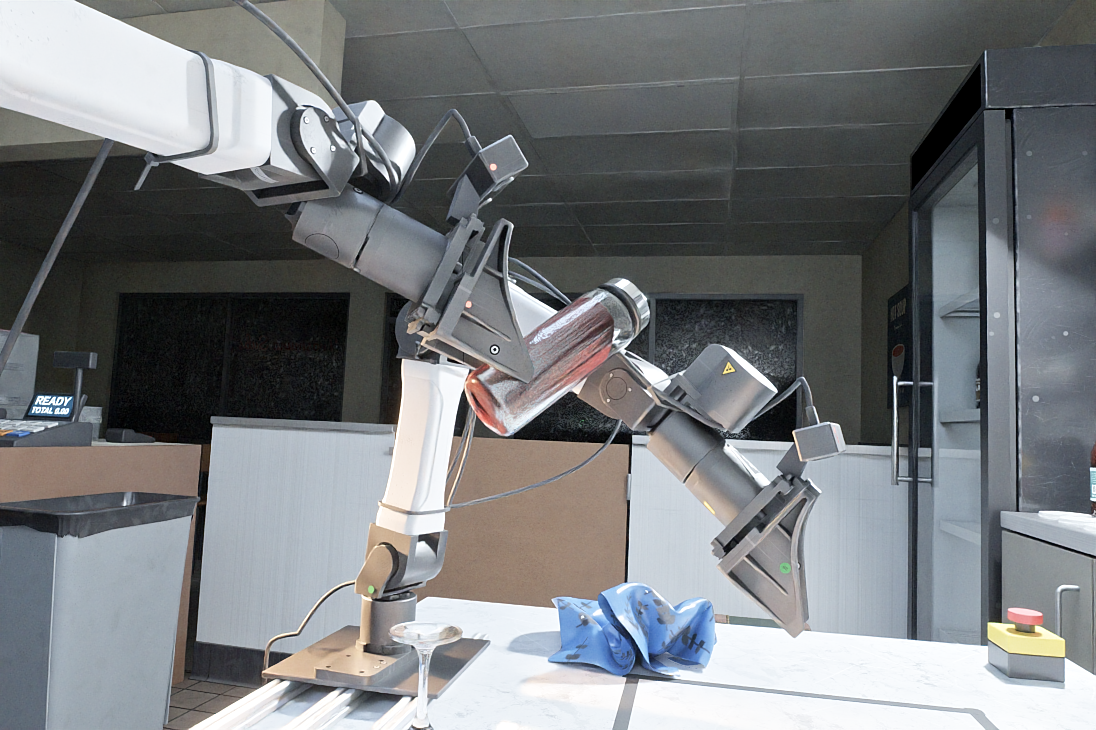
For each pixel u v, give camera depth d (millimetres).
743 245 6484
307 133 466
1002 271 1659
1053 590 1332
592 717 745
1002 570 1568
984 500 1645
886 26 2962
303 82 2905
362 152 503
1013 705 823
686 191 5113
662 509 2502
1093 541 1198
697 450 647
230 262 8065
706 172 4725
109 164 5044
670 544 2485
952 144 1937
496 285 550
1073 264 1628
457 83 3641
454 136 4316
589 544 2545
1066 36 2782
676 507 2493
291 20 2945
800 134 4065
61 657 1906
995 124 1691
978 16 2856
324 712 675
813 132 4030
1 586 1936
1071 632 1260
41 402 2423
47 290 8033
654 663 926
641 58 3317
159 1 3005
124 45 370
